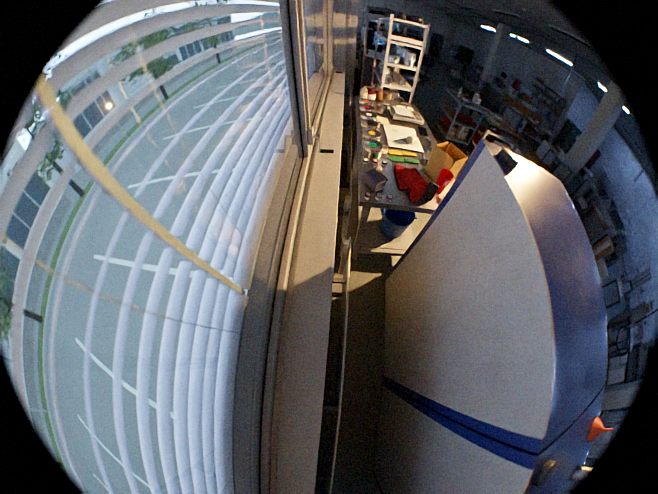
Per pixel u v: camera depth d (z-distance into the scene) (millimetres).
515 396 263
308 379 641
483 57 5711
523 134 3771
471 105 1999
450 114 2412
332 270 817
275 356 651
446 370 622
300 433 548
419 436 640
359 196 1072
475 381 440
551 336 218
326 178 1034
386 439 1008
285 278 769
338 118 1331
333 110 1397
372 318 1663
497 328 410
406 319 1159
